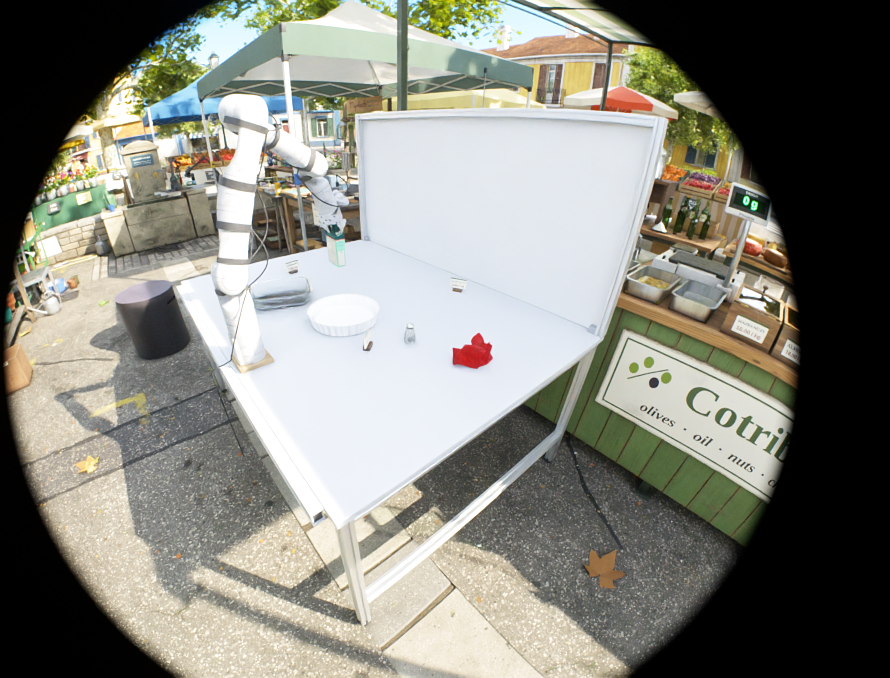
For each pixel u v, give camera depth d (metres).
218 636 1.023
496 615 1.109
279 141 0.907
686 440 1.230
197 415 1.925
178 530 1.343
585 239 1.199
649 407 1.316
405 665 0.986
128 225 4.422
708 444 1.163
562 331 1.292
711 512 1.220
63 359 2.375
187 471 1.599
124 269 4.062
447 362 1.120
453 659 0.999
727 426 1.089
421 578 1.226
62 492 1.422
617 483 1.551
